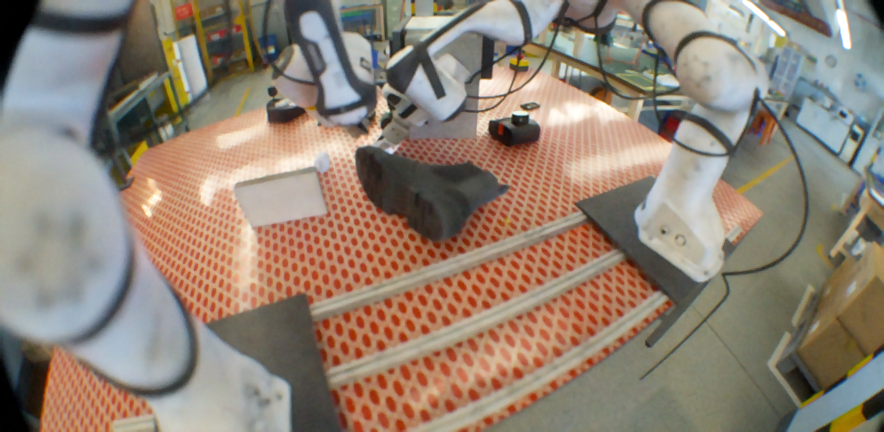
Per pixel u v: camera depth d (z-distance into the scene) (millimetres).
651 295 497
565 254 569
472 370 409
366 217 631
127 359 145
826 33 3235
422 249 572
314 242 576
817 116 4143
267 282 501
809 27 3624
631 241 559
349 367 384
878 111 2463
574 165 798
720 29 6188
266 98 3450
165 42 2414
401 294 499
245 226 602
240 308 456
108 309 103
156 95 2226
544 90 1236
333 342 430
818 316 975
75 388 261
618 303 488
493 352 430
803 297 1322
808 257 1596
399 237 592
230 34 217
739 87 308
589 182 744
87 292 81
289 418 317
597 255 568
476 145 853
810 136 4470
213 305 454
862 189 2029
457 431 346
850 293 705
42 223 55
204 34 4024
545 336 448
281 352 383
